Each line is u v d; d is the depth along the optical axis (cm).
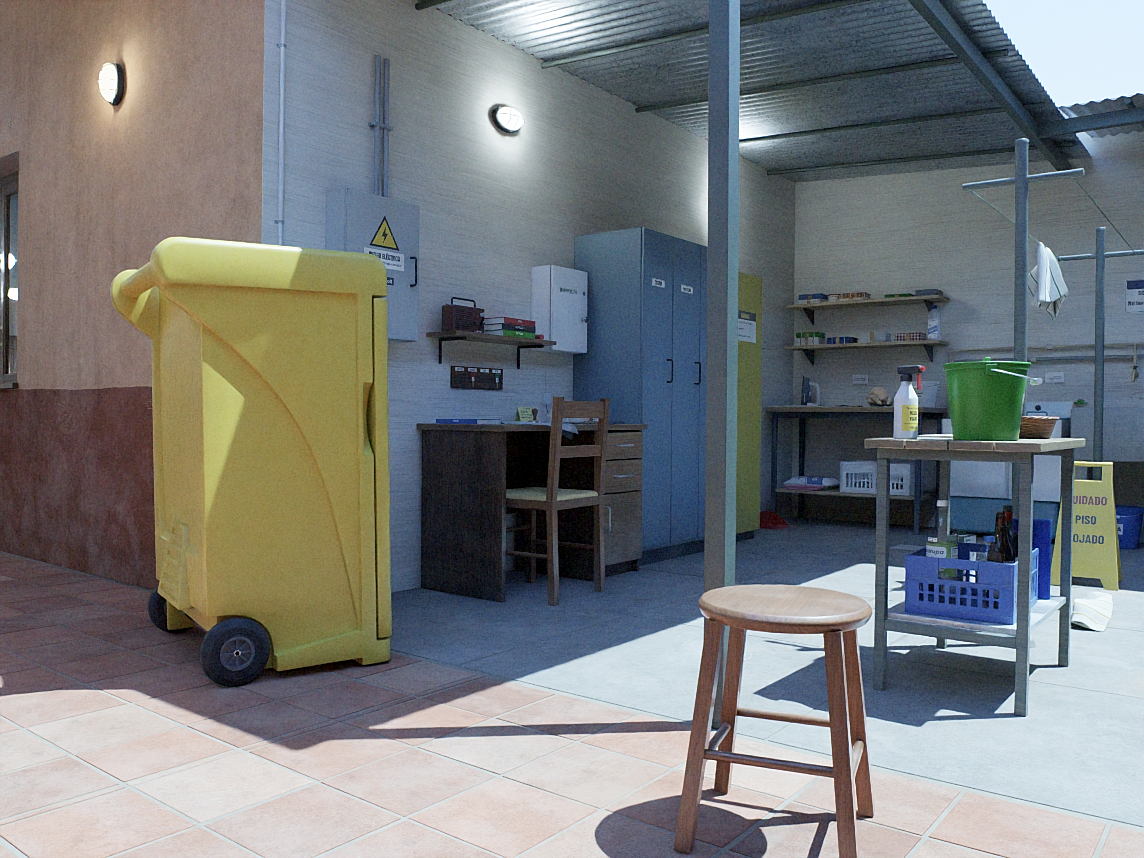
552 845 170.3
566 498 397.2
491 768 207.7
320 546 284.3
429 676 281.1
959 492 617.5
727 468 234.4
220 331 264.3
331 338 283.3
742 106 551.4
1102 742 224.7
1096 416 468.5
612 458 452.8
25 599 386.4
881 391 653.4
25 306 495.9
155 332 321.8
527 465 470.3
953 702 257.5
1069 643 295.3
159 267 253.4
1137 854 165.7
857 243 710.5
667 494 507.1
